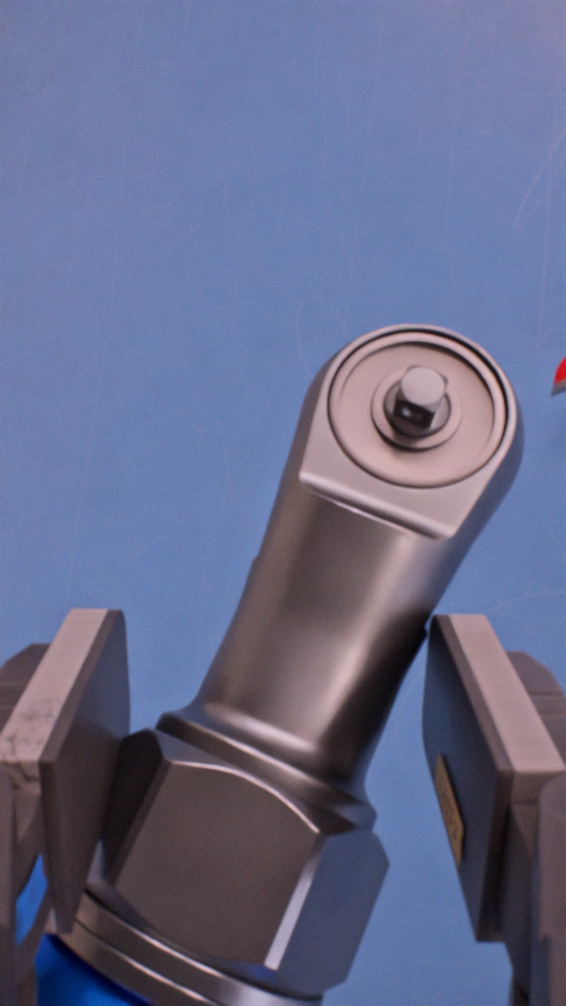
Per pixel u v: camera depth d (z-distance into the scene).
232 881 0.090
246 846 0.091
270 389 0.312
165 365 0.332
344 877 0.096
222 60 0.353
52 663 0.096
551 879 0.063
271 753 0.096
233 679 0.105
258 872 0.090
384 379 0.119
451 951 0.250
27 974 0.077
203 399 0.322
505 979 0.243
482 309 0.287
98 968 0.088
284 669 0.102
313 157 0.326
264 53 0.345
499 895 0.082
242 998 0.087
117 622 0.109
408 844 0.261
